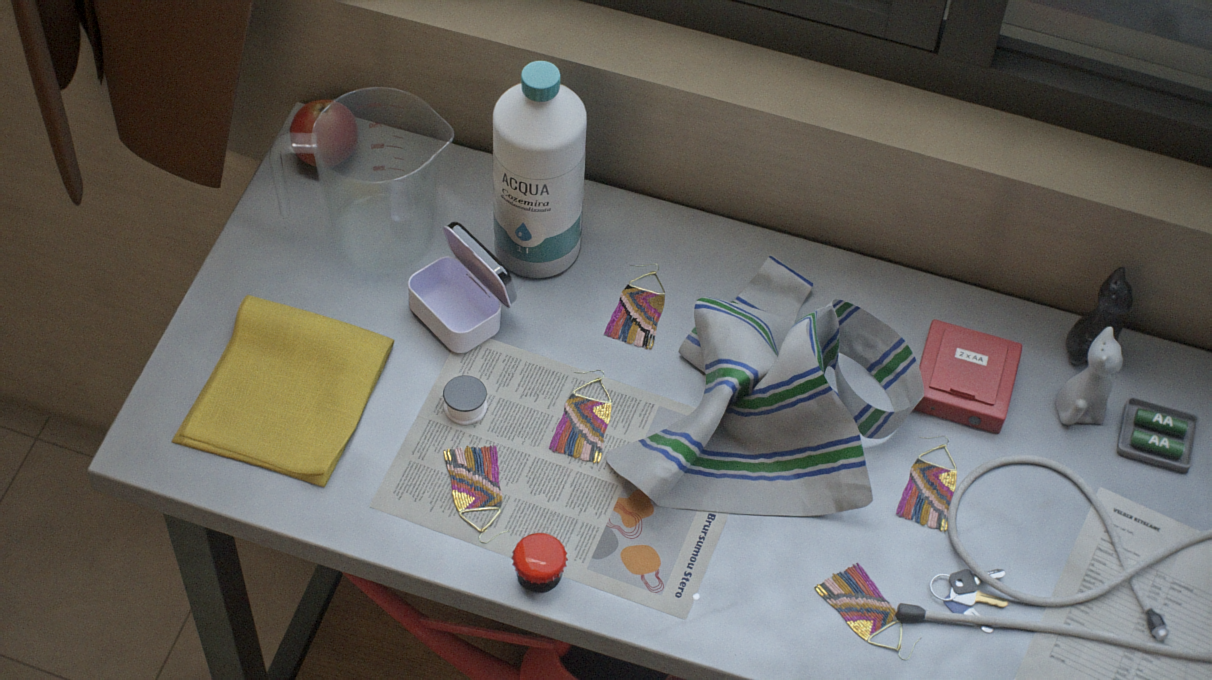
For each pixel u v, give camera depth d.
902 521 1.690
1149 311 1.813
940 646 1.615
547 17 1.844
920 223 1.825
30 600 2.561
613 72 1.803
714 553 1.666
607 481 1.707
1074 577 1.658
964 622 1.623
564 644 2.055
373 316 1.810
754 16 1.799
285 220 1.877
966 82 1.774
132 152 2.160
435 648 2.142
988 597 1.640
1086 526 1.690
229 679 2.078
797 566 1.660
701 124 1.819
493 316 1.769
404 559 1.654
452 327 1.803
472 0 1.856
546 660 2.092
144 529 2.635
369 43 1.884
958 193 1.776
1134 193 1.731
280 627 2.551
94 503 2.657
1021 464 1.729
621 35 1.832
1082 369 1.795
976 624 1.628
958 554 1.663
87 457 2.702
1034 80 1.744
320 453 1.705
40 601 2.561
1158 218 1.714
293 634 2.308
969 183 1.761
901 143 1.759
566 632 1.632
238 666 2.040
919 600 1.642
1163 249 1.741
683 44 1.827
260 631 2.546
